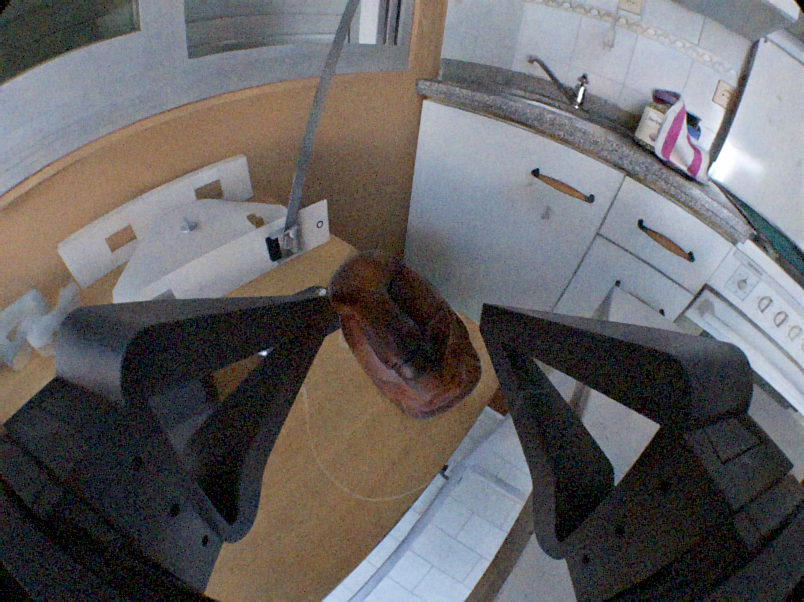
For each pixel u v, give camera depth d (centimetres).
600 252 56.4
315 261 27.7
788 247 34.8
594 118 69.6
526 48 80.9
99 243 21.6
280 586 10.1
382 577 45.5
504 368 8.0
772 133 36.8
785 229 44.7
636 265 51.8
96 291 21.8
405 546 50.9
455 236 80.8
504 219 68.3
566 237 60.2
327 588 10.5
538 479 5.5
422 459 16.3
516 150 57.0
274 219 25.1
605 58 66.3
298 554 11.6
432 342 8.4
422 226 86.4
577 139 45.2
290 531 12.5
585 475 5.0
